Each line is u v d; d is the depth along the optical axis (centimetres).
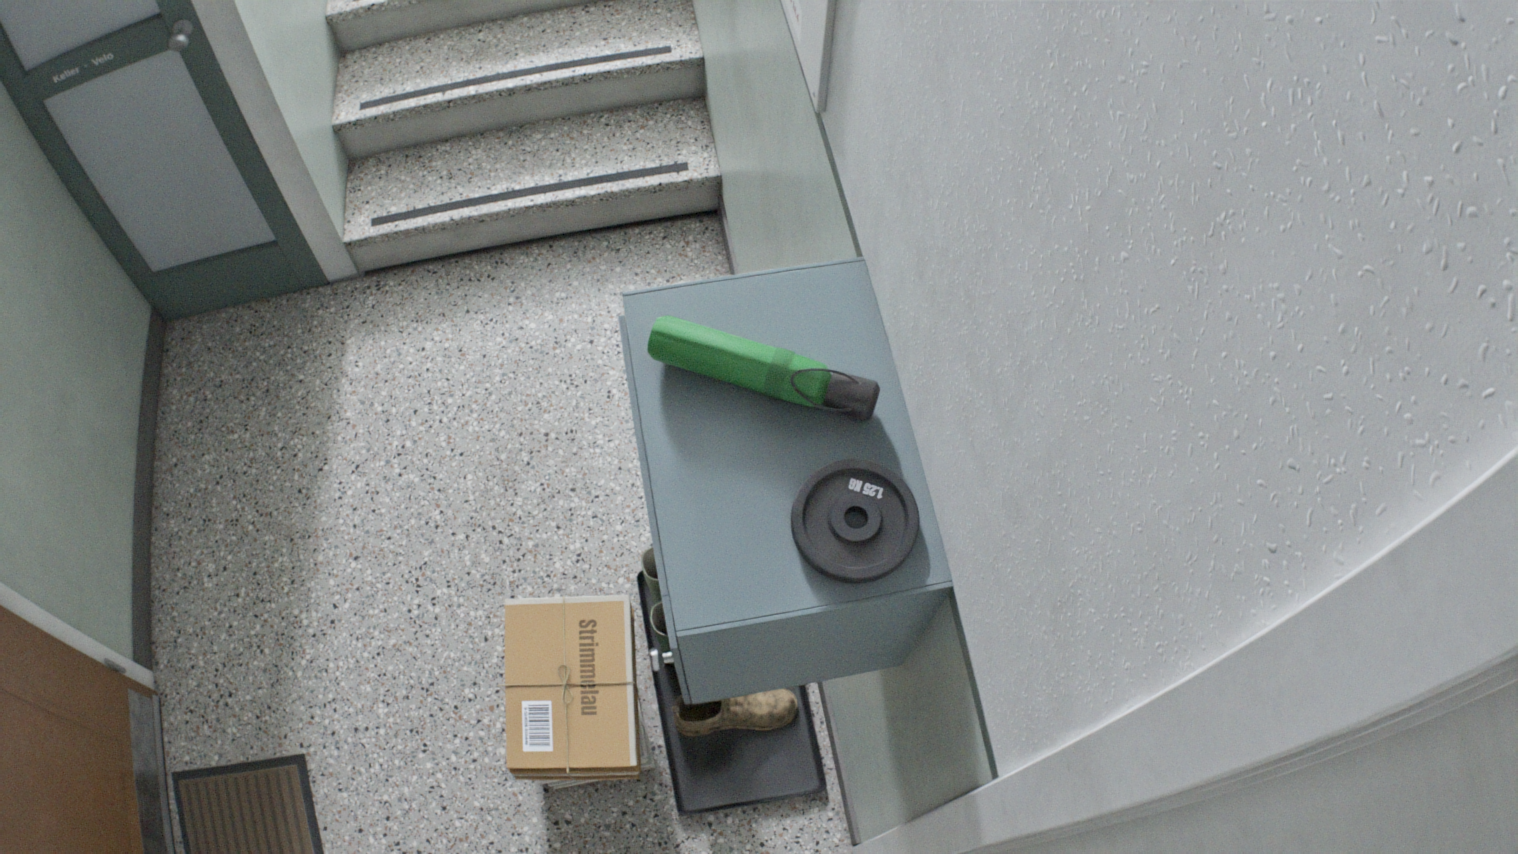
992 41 69.1
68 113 183.6
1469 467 30.0
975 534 95.4
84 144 194.2
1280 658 42.7
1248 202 42.4
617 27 264.9
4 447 166.8
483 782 215.7
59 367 196.2
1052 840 136.7
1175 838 95.9
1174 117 47.3
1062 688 77.1
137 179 211.6
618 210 272.6
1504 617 26.8
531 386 256.8
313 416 251.5
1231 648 50.0
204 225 234.7
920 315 102.2
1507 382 27.3
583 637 202.7
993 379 83.5
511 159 265.9
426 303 266.3
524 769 192.2
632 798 215.9
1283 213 39.8
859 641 119.4
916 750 135.9
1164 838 98.7
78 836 158.6
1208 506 51.1
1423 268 31.1
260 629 227.3
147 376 245.9
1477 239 27.6
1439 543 30.5
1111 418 62.0
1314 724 39.8
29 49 161.4
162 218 227.0
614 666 200.5
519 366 259.1
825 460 110.9
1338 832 65.3
